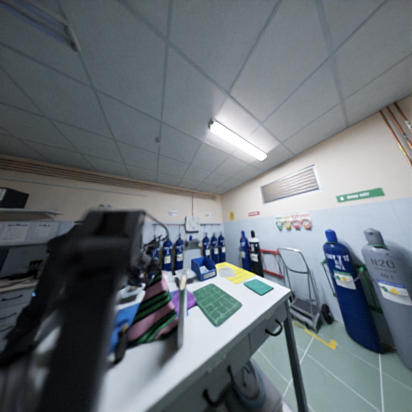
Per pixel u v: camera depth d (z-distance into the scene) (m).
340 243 1.244
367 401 0.713
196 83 0.902
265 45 0.726
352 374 0.843
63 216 1.771
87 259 0.137
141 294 0.664
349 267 1.145
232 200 3.304
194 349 0.348
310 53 0.766
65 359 0.109
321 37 0.703
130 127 1.260
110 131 1.298
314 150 1.648
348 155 1.348
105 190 2.124
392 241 1.059
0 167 1.553
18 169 1.634
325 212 1.489
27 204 1.607
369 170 1.206
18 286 1.117
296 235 1.768
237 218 3.045
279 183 2.112
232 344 0.375
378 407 0.688
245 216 2.785
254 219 2.528
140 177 2.428
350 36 0.701
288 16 0.628
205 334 0.396
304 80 0.907
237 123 1.259
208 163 2.003
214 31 0.667
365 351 0.992
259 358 0.968
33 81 0.855
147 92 0.948
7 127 1.208
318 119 1.246
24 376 0.133
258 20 0.637
